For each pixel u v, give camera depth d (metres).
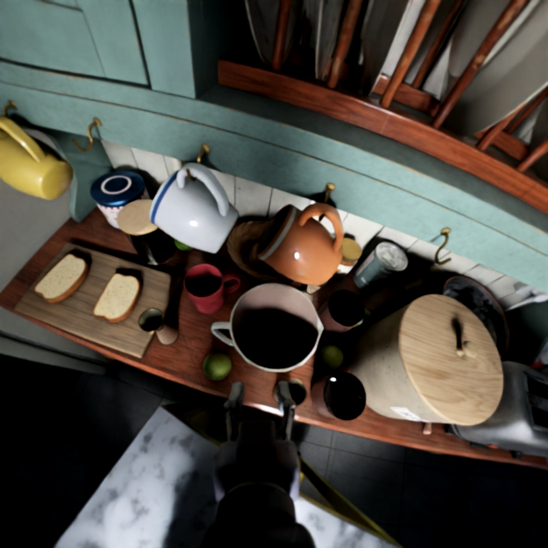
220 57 0.177
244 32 0.197
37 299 0.428
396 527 0.974
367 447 1.167
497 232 0.192
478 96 0.158
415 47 0.137
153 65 0.152
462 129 0.187
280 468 0.121
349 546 0.326
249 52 0.226
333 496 0.587
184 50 0.140
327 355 0.452
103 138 0.224
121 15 0.126
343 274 0.581
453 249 0.226
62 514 0.792
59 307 0.431
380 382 0.384
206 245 0.247
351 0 0.126
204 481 0.349
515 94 0.125
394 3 0.111
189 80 0.157
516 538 0.996
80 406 1.027
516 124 0.240
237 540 0.074
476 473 1.153
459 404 0.296
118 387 1.110
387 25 0.123
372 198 0.206
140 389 1.128
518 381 0.341
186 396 1.154
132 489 0.322
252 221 0.582
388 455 1.158
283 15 0.142
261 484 0.108
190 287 0.481
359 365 0.451
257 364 0.288
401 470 1.125
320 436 1.164
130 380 1.139
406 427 0.448
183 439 0.376
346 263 0.549
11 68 0.171
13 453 0.857
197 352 0.459
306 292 0.531
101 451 0.951
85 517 0.288
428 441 0.439
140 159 0.559
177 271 0.543
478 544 0.962
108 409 1.049
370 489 1.059
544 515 1.072
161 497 0.325
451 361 0.325
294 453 0.132
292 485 0.120
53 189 0.267
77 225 0.557
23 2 0.129
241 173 0.223
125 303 0.450
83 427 0.984
